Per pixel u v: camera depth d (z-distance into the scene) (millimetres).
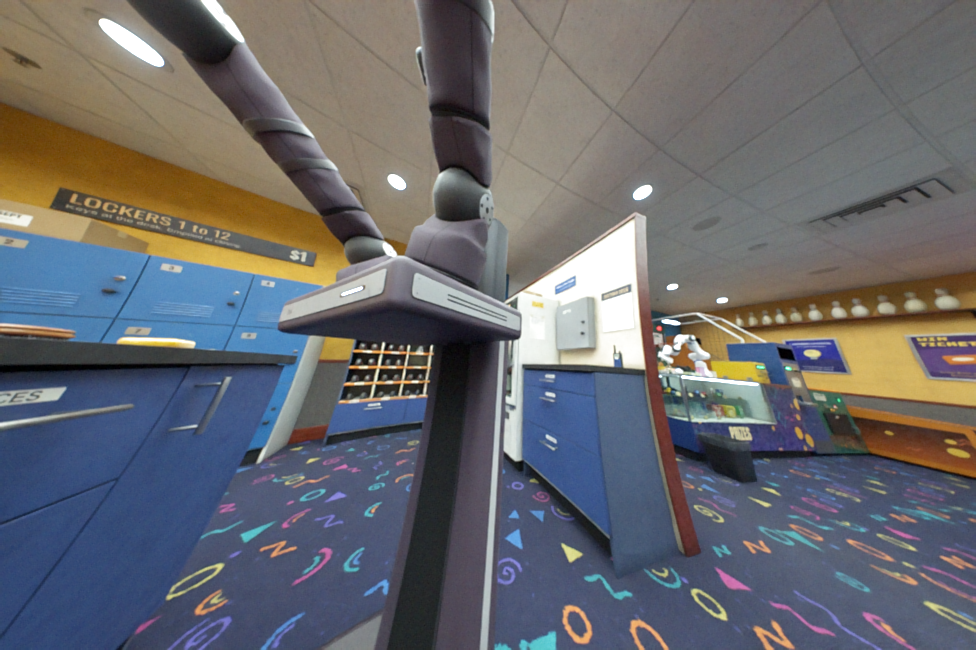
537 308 2202
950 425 4032
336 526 1340
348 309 327
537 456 1619
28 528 566
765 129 2060
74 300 2095
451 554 483
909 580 1544
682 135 2004
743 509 1805
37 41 2070
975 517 2628
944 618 1366
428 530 530
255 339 2344
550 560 1109
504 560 1093
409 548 551
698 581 1156
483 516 488
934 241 3704
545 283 2681
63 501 590
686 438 2612
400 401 2825
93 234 2265
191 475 832
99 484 629
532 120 1850
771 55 1689
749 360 4108
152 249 2598
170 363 632
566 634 884
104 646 828
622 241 1768
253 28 1693
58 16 1917
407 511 583
